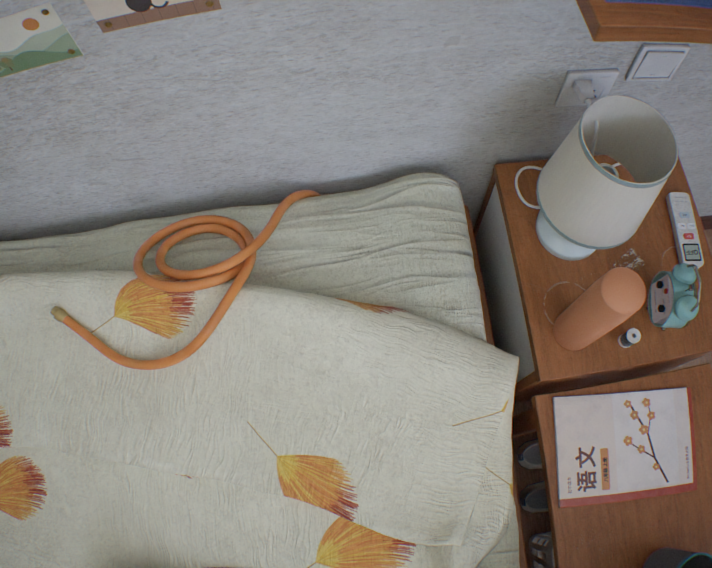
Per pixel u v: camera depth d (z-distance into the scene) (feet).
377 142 3.092
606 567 2.681
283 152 3.085
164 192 3.336
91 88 2.360
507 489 2.587
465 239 3.135
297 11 2.116
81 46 2.103
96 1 1.890
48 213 3.375
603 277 2.305
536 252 3.137
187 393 2.768
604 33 1.436
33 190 3.089
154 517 2.616
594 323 2.459
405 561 2.491
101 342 2.836
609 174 2.197
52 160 2.838
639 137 2.533
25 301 2.904
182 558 2.548
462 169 3.473
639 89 2.776
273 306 2.772
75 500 2.653
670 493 2.759
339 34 2.267
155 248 3.181
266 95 2.599
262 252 3.140
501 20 2.255
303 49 2.330
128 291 2.853
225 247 3.159
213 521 2.604
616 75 2.608
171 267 2.864
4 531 2.599
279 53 2.336
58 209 3.347
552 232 3.080
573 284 3.062
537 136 3.175
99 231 3.285
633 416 2.924
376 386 2.727
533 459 4.217
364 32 2.270
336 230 3.154
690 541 2.674
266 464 2.644
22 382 2.829
